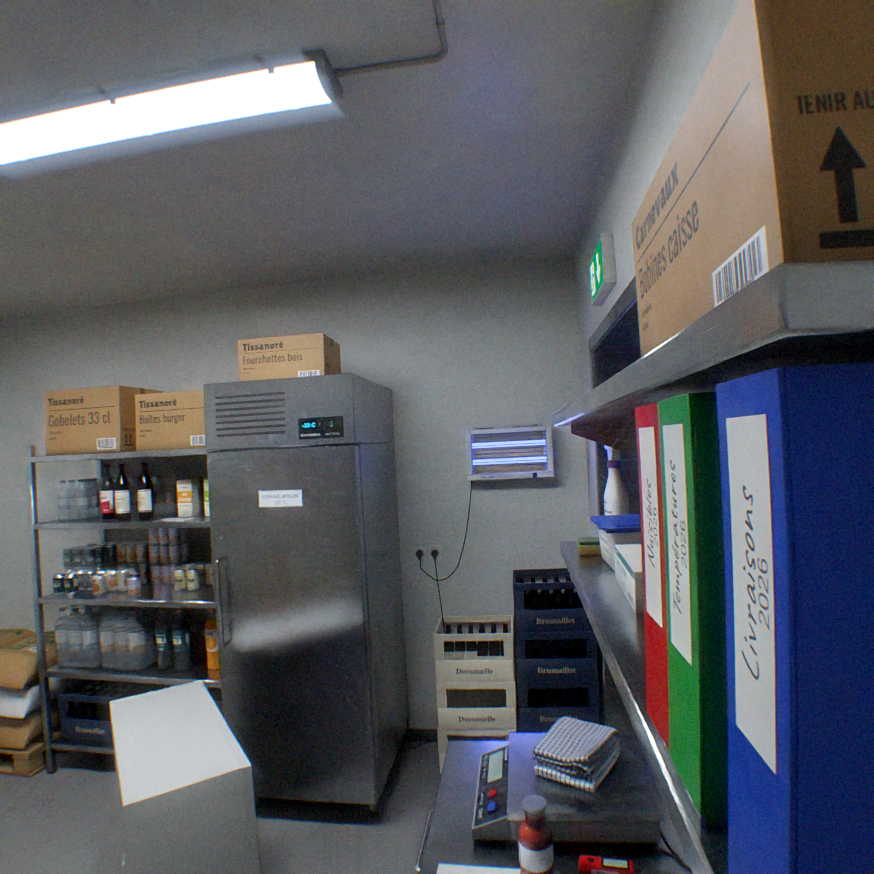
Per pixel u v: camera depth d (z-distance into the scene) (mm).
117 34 1166
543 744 1172
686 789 375
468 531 2988
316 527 2288
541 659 2607
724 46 290
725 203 311
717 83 306
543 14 1197
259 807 2426
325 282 3120
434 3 1130
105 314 3308
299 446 2455
